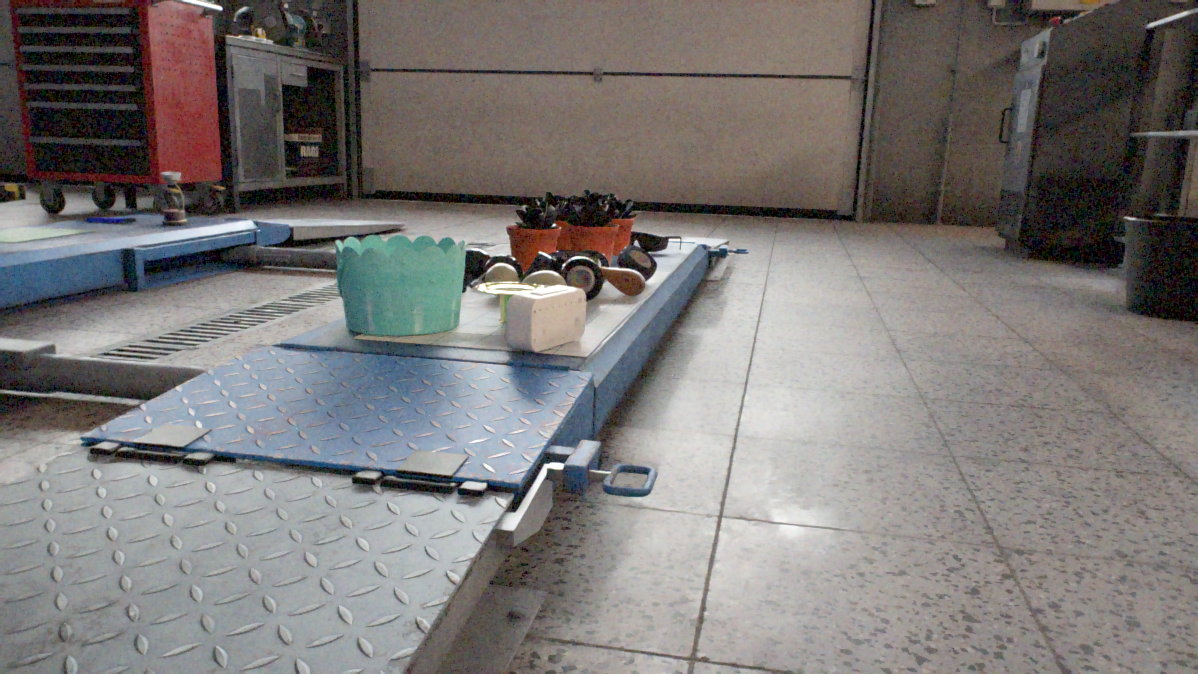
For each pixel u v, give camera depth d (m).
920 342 1.995
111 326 1.911
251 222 2.864
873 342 1.981
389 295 1.258
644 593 0.850
